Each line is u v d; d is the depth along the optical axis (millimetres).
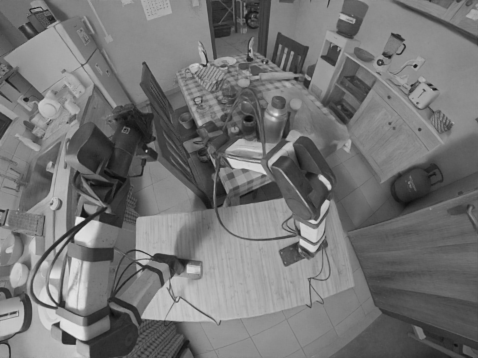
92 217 154
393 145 1144
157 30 1279
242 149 353
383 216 1311
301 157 268
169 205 1432
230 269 532
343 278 492
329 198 283
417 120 823
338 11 1130
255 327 993
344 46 1144
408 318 632
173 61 1727
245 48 2813
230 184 686
